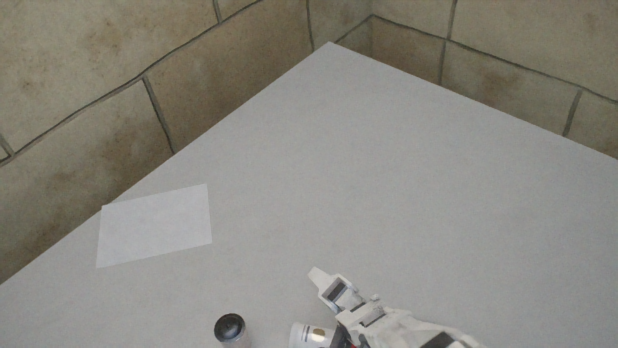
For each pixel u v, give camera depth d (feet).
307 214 2.940
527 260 2.589
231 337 2.219
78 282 2.769
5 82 2.813
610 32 3.844
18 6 2.682
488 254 2.637
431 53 5.219
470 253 2.652
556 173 2.964
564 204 2.805
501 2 4.322
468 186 2.963
